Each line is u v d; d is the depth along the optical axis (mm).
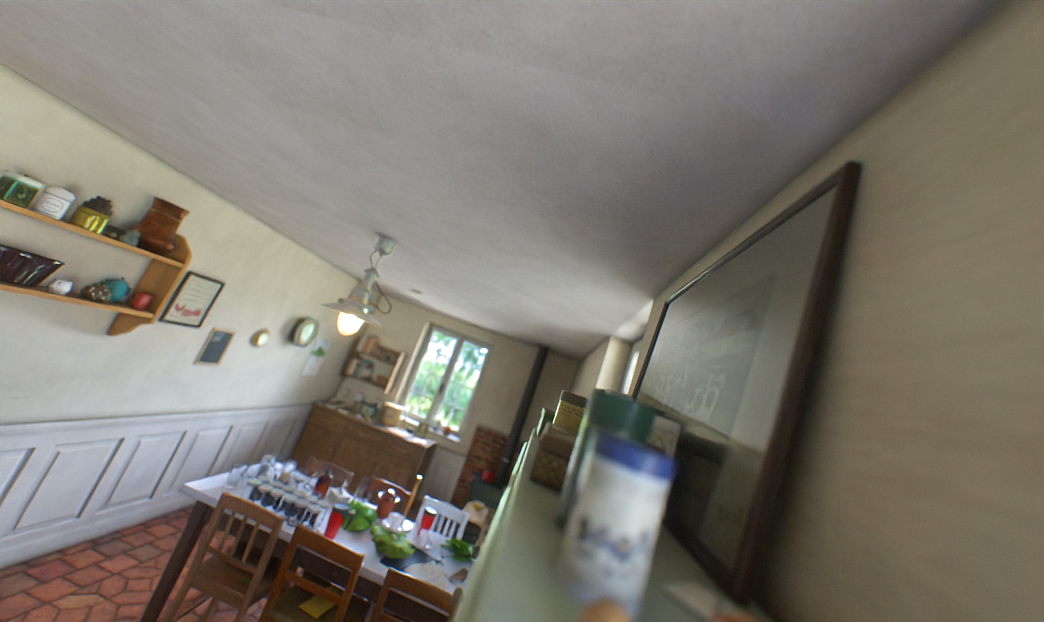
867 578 324
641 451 313
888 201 442
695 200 851
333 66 839
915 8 403
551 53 613
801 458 447
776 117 583
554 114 744
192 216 2528
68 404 2192
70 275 2021
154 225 2183
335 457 4294
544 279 1873
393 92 854
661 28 515
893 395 356
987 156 340
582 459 440
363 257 3068
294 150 1388
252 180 1986
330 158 1343
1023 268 284
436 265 2415
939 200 374
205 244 2672
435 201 1389
